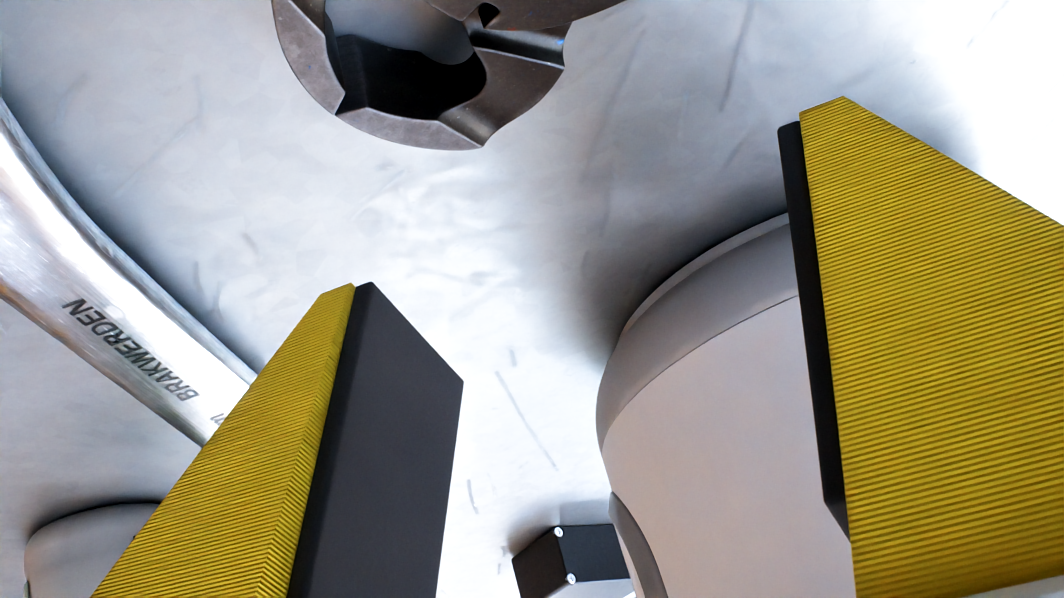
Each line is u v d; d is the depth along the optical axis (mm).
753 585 205
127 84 158
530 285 236
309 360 92
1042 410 53
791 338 213
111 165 172
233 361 221
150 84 160
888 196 70
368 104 154
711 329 223
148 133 168
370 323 95
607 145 201
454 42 169
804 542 200
